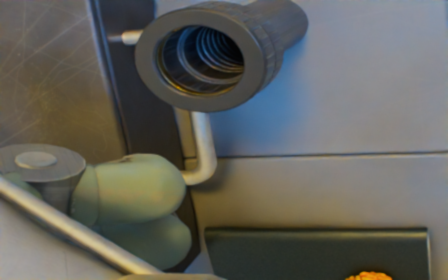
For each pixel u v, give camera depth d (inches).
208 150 12.48
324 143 13.54
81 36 11.15
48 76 11.75
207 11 8.68
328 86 12.93
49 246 2.30
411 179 13.31
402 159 13.17
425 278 13.82
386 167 13.36
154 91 9.51
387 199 13.69
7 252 2.20
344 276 14.43
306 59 12.80
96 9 11.01
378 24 12.04
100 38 11.16
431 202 13.41
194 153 14.61
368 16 12.03
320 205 14.26
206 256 15.90
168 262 5.37
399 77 12.40
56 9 11.05
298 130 13.58
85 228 2.38
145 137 12.80
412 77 12.32
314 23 12.41
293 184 14.22
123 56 11.91
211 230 15.08
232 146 14.23
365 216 14.05
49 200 4.35
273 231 14.57
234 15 8.73
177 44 9.92
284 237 14.45
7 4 11.30
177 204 4.89
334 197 14.06
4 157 4.49
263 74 8.88
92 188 4.51
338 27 12.30
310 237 14.25
